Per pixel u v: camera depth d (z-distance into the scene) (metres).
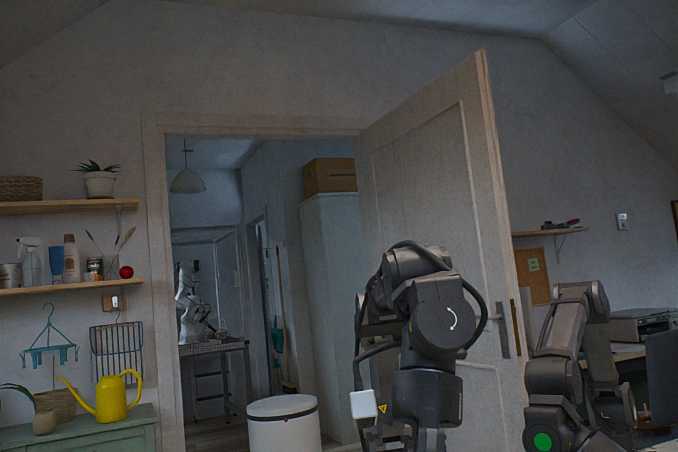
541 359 0.855
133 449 2.080
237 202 6.355
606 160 3.729
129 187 2.547
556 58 3.693
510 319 1.952
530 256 3.353
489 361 2.069
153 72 2.666
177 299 4.617
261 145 5.520
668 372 2.086
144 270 2.519
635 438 2.246
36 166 2.414
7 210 2.253
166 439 2.439
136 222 2.536
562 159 3.581
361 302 0.872
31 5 2.186
